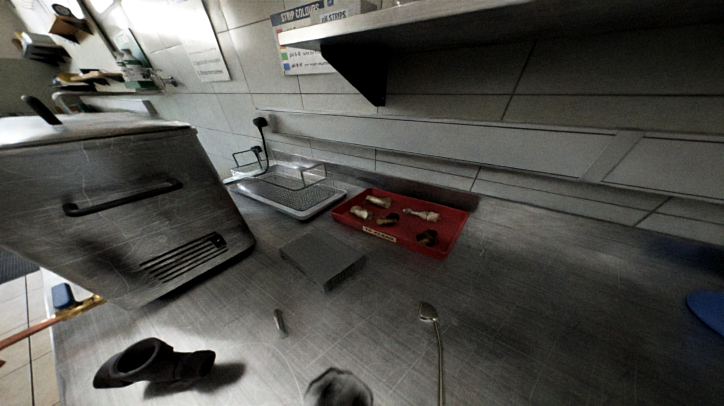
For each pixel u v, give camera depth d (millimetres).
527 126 324
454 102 387
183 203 270
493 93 348
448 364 231
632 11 177
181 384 209
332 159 667
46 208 187
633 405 200
